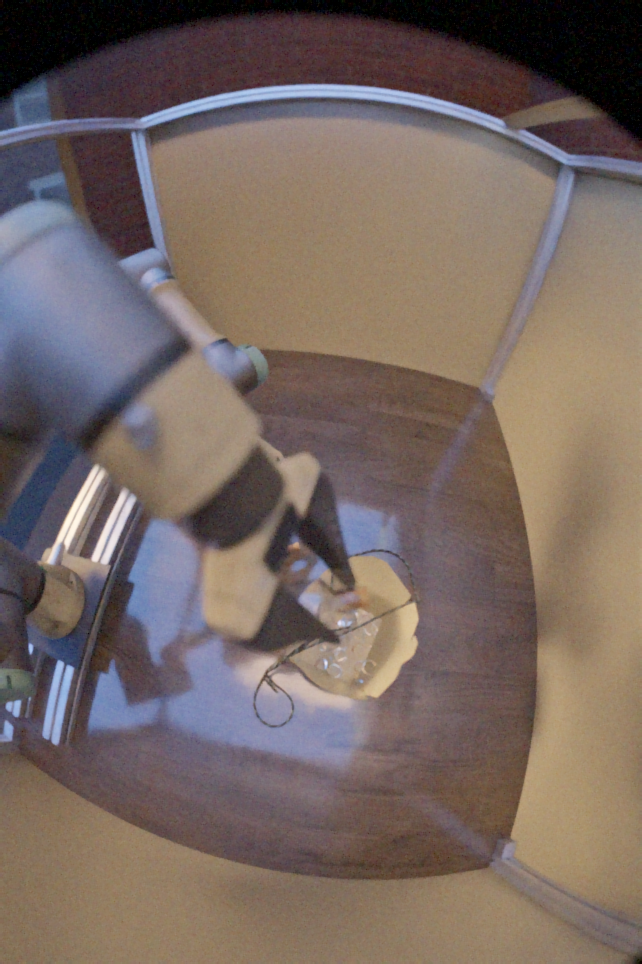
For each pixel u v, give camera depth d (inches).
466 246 14.89
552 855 6.80
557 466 16.61
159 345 3.09
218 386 3.92
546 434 17.85
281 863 11.70
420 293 20.85
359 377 28.05
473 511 21.18
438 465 23.04
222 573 5.21
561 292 12.06
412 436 24.40
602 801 6.06
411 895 8.80
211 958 3.81
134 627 17.92
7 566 10.85
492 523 20.74
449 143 6.20
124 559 19.94
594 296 8.75
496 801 12.41
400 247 17.16
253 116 6.46
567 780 9.21
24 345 2.16
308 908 8.07
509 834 11.04
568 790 8.73
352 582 8.82
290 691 16.37
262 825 12.89
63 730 13.64
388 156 9.16
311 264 20.61
